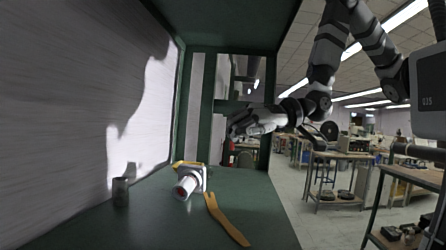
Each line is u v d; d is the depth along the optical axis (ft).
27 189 0.658
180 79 2.679
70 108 0.955
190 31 2.224
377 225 6.800
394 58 1.510
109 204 1.169
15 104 0.601
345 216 8.205
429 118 1.094
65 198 0.911
